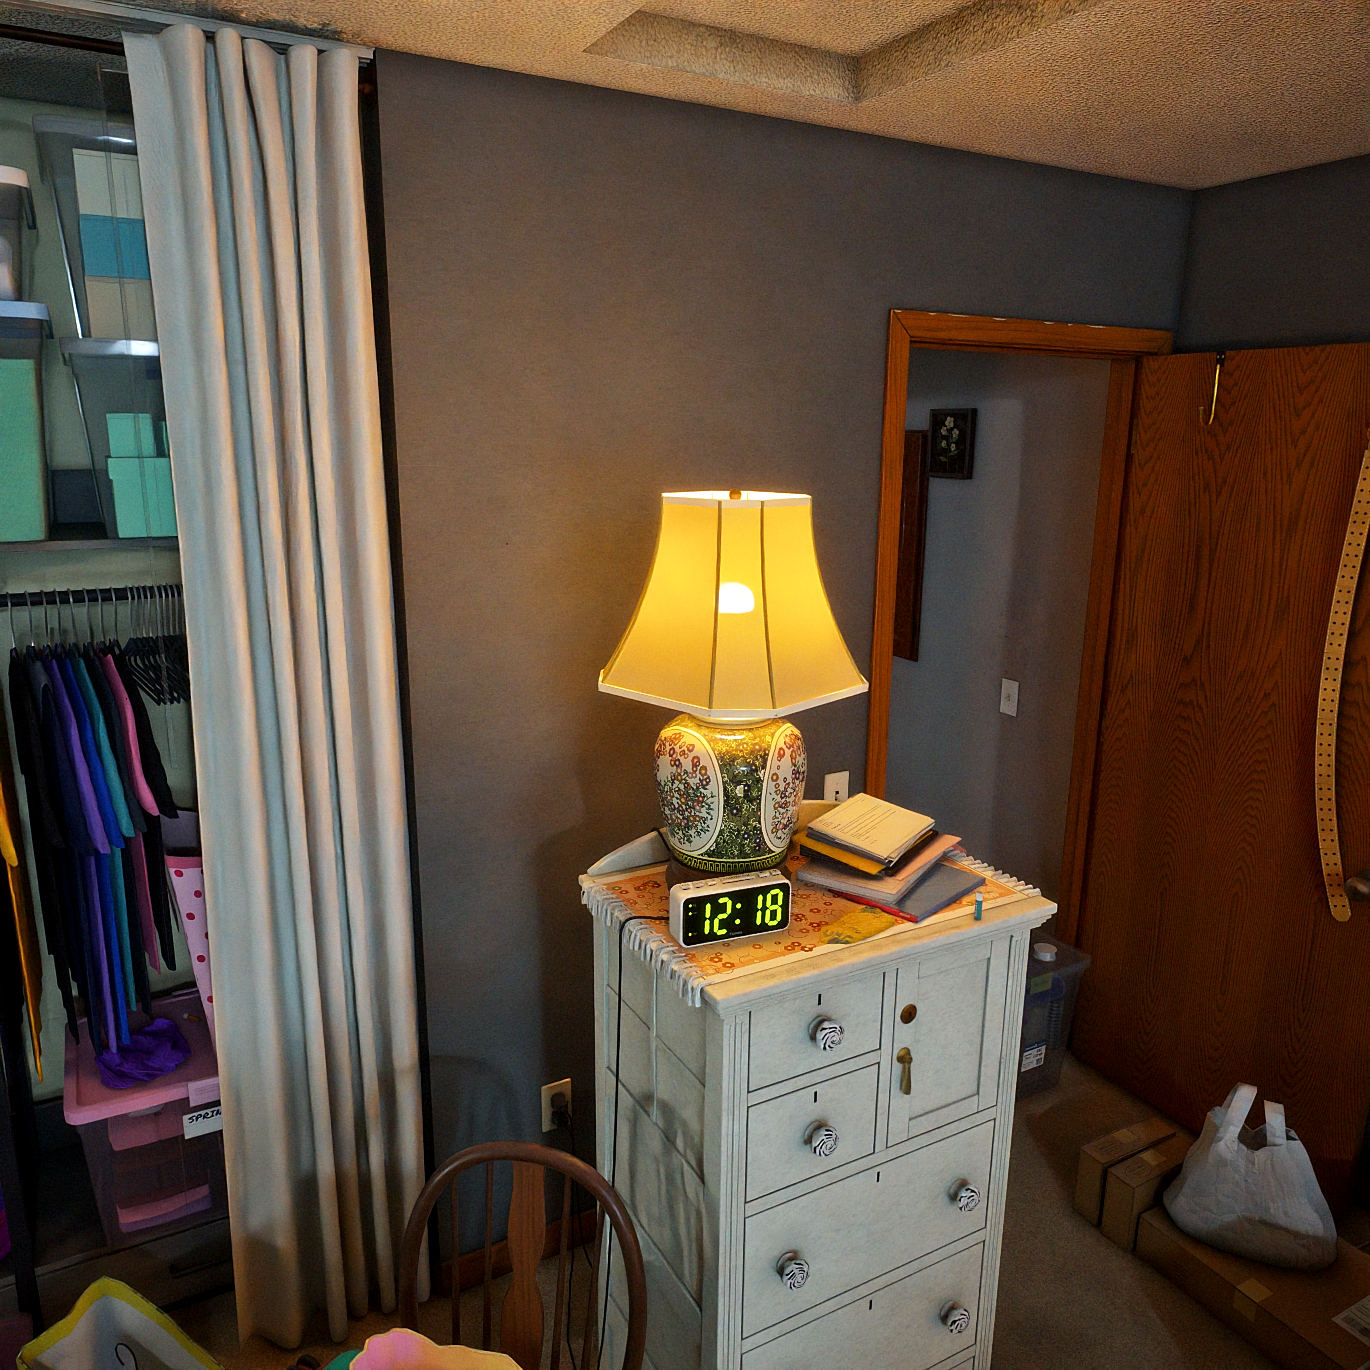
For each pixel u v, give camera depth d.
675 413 2.155
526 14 1.611
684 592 1.493
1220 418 2.587
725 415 2.211
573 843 2.250
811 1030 1.480
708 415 2.192
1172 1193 2.393
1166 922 2.877
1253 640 2.575
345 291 1.764
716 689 1.431
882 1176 1.622
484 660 2.069
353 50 1.742
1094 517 3.102
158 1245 2.169
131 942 2.128
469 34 1.695
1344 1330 2.125
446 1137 2.250
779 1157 1.508
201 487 1.792
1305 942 2.544
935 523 3.688
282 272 1.708
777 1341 1.586
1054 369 3.172
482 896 2.173
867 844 1.688
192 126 1.592
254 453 1.818
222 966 2.002
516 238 1.929
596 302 2.027
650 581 1.538
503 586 2.056
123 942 2.035
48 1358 1.777
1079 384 3.099
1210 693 2.690
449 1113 2.241
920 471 3.688
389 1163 2.270
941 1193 1.698
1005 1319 2.278
